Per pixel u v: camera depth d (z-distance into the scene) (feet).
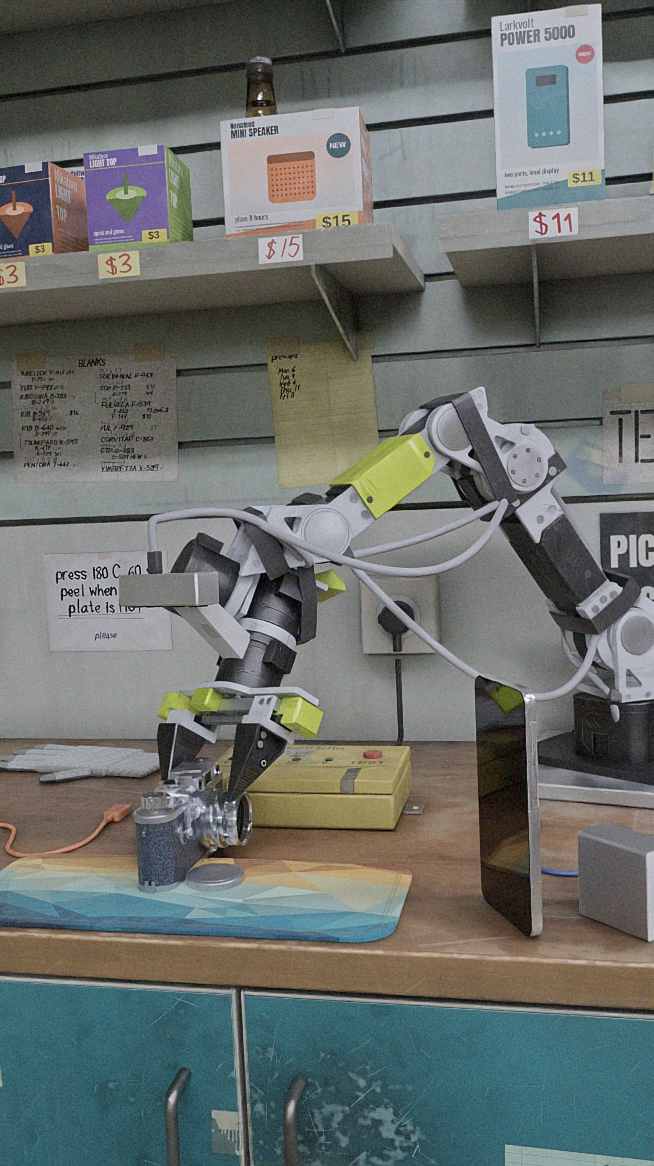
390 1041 2.260
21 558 4.287
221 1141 2.365
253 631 2.928
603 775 3.266
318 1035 2.293
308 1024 2.296
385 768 3.109
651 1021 2.139
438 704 3.982
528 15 2.983
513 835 2.295
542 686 3.895
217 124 3.937
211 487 4.071
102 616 4.233
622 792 3.115
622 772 3.217
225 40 3.902
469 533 3.899
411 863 2.741
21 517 4.249
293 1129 2.208
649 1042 2.144
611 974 2.141
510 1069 2.210
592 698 3.378
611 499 3.827
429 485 3.894
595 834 2.330
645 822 2.973
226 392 4.024
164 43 3.950
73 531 4.229
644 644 3.280
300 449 3.982
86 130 4.045
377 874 2.644
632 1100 2.162
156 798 2.590
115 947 2.369
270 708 2.742
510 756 2.282
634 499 3.810
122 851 2.936
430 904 2.471
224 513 2.805
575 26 2.963
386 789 2.984
